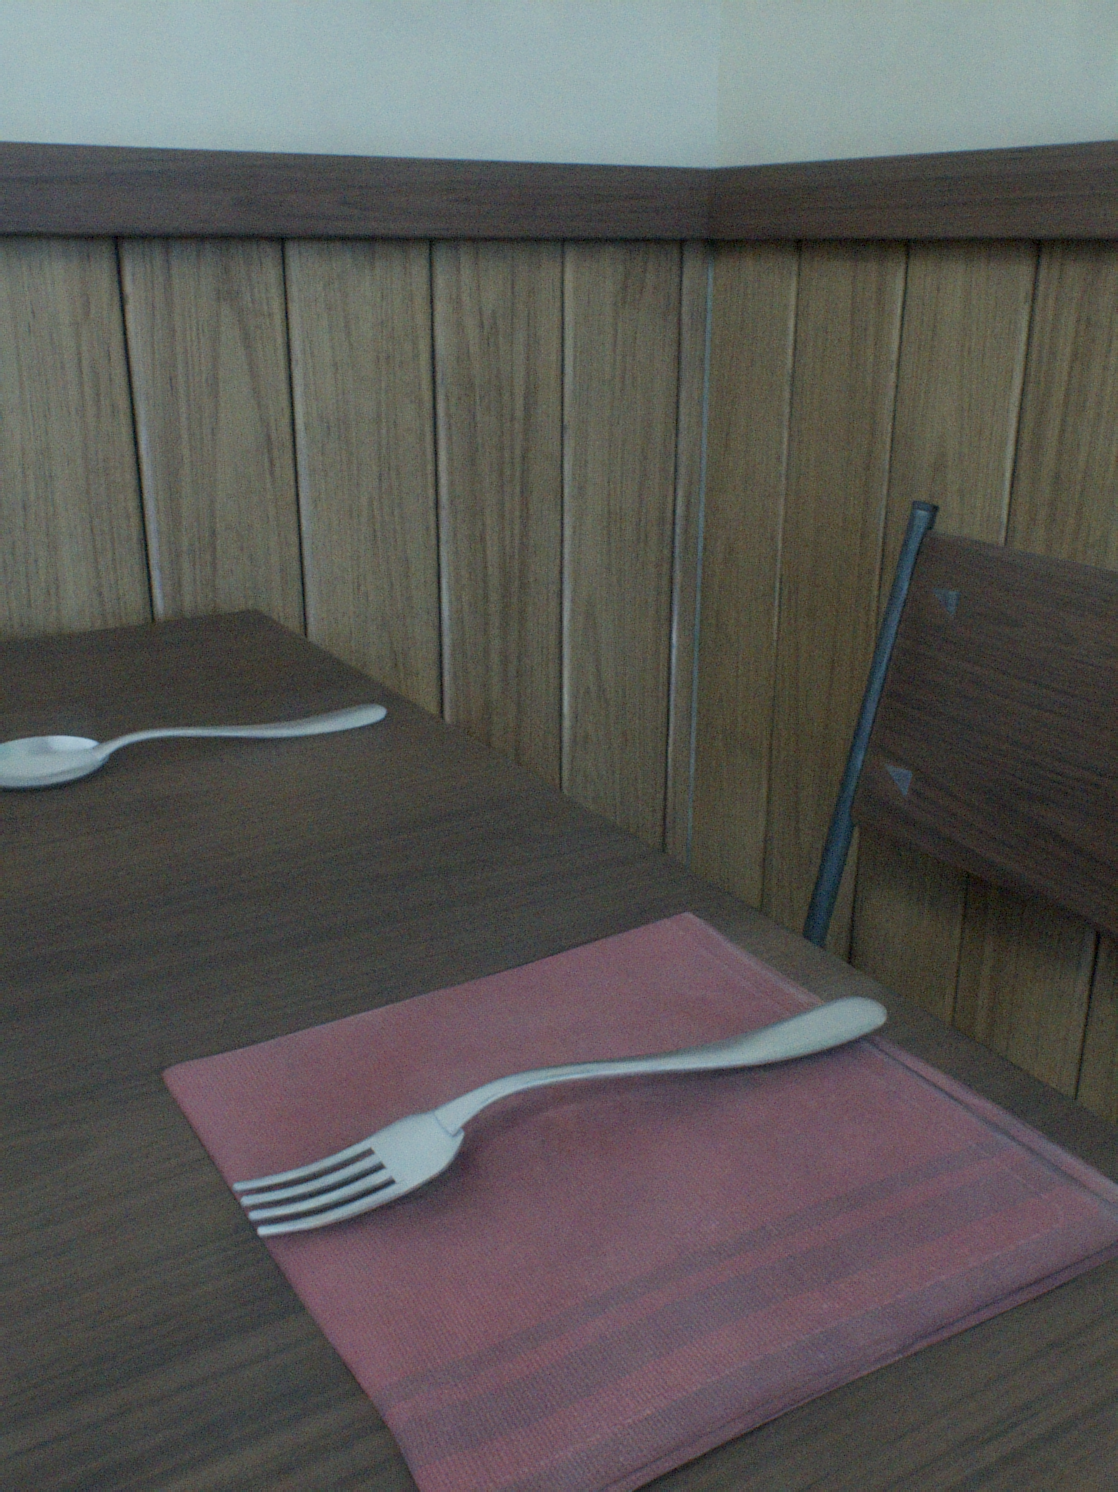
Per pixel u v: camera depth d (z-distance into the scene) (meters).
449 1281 0.329
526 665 1.123
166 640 0.859
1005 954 0.965
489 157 0.985
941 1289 0.327
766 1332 0.314
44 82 0.830
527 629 1.114
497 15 0.960
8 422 0.873
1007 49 0.840
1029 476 0.879
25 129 0.832
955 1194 0.360
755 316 1.071
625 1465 0.279
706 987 0.459
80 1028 0.437
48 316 0.868
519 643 1.114
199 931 0.498
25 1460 0.283
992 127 0.858
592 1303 0.323
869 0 0.924
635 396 1.105
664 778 1.234
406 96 0.943
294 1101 0.396
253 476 0.963
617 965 0.471
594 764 1.188
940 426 0.934
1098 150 0.777
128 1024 0.439
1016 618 0.822
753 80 1.029
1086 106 0.802
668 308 1.097
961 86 0.873
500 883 0.536
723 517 1.146
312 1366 0.307
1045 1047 0.948
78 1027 0.437
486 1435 0.286
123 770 0.649
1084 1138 0.385
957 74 0.874
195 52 0.868
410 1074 0.410
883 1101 0.398
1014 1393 0.300
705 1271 0.333
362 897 0.524
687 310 1.107
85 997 0.455
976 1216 0.352
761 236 1.021
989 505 0.910
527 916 0.510
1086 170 0.786
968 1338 0.315
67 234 0.842
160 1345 0.312
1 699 0.748
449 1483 0.274
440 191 0.953
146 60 0.855
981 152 0.844
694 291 1.105
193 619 0.906
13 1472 0.281
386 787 0.629
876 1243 0.342
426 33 0.938
